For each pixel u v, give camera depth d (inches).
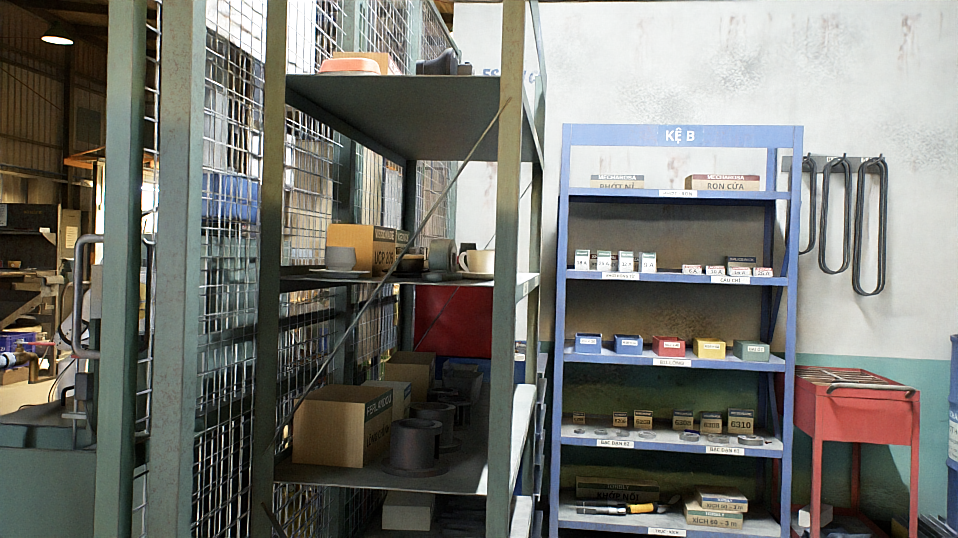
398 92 63.81
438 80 58.94
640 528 143.40
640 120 162.29
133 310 49.20
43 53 539.68
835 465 158.28
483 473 63.09
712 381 160.90
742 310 160.17
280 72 58.99
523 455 108.12
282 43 58.96
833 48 157.94
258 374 59.31
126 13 48.25
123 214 48.35
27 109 525.79
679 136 142.21
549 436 164.75
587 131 144.10
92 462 71.14
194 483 77.26
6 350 295.31
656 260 155.03
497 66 165.62
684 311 161.48
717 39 160.47
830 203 158.13
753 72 159.70
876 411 130.49
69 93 554.69
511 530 94.40
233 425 66.61
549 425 164.74
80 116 580.22
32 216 312.68
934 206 155.95
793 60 158.81
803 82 158.61
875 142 157.12
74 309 49.29
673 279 142.48
